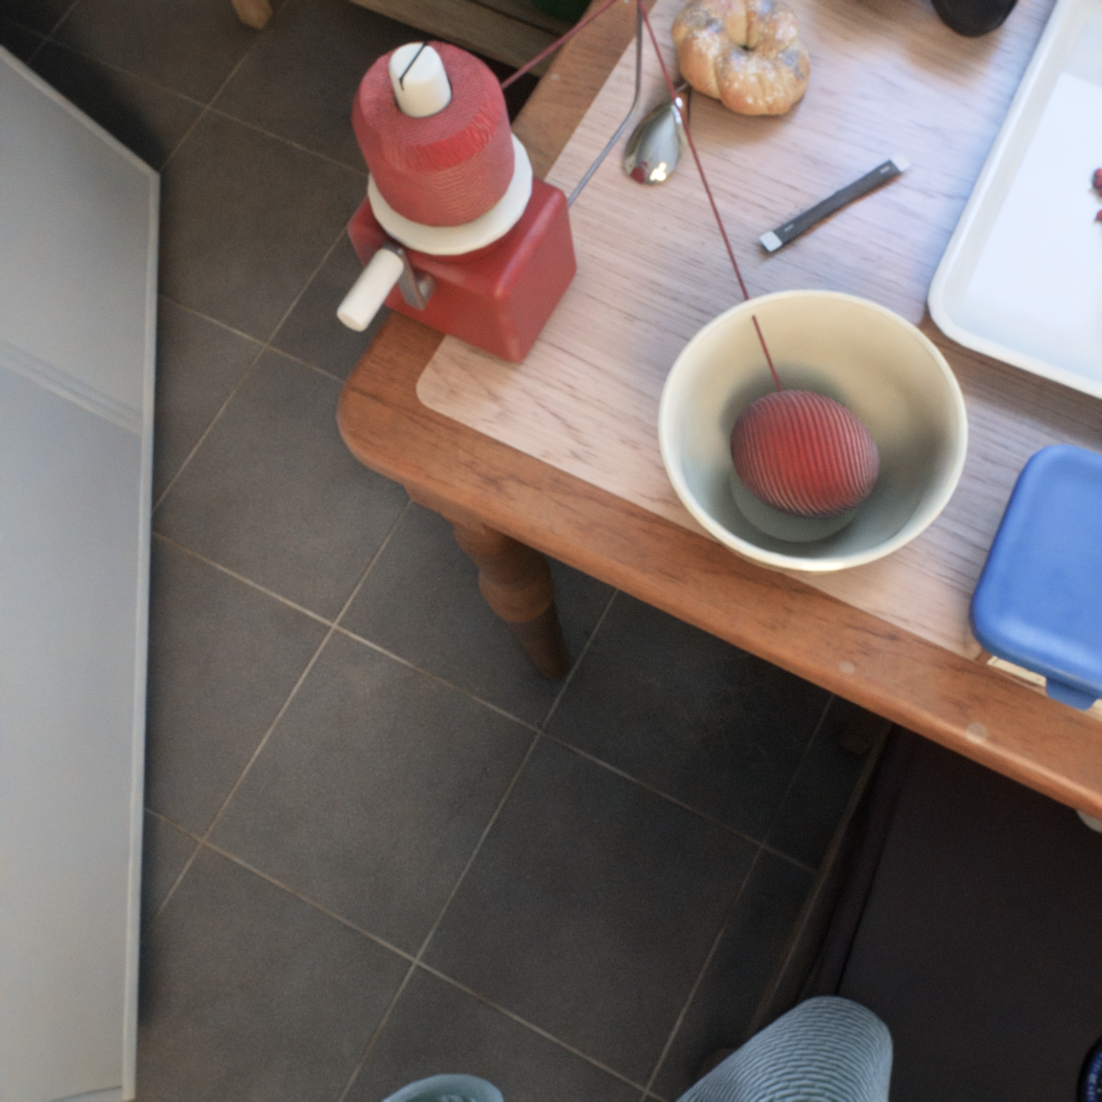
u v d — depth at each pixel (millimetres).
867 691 599
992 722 589
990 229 676
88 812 1136
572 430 648
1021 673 574
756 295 671
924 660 600
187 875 1287
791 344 616
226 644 1370
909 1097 762
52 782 1101
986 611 537
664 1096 1200
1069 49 715
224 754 1329
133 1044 1130
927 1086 764
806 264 676
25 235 1211
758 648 614
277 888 1280
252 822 1303
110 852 1153
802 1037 590
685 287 674
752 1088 551
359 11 1662
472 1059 1218
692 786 1299
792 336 610
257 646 1368
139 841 1192
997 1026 774
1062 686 535
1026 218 679
